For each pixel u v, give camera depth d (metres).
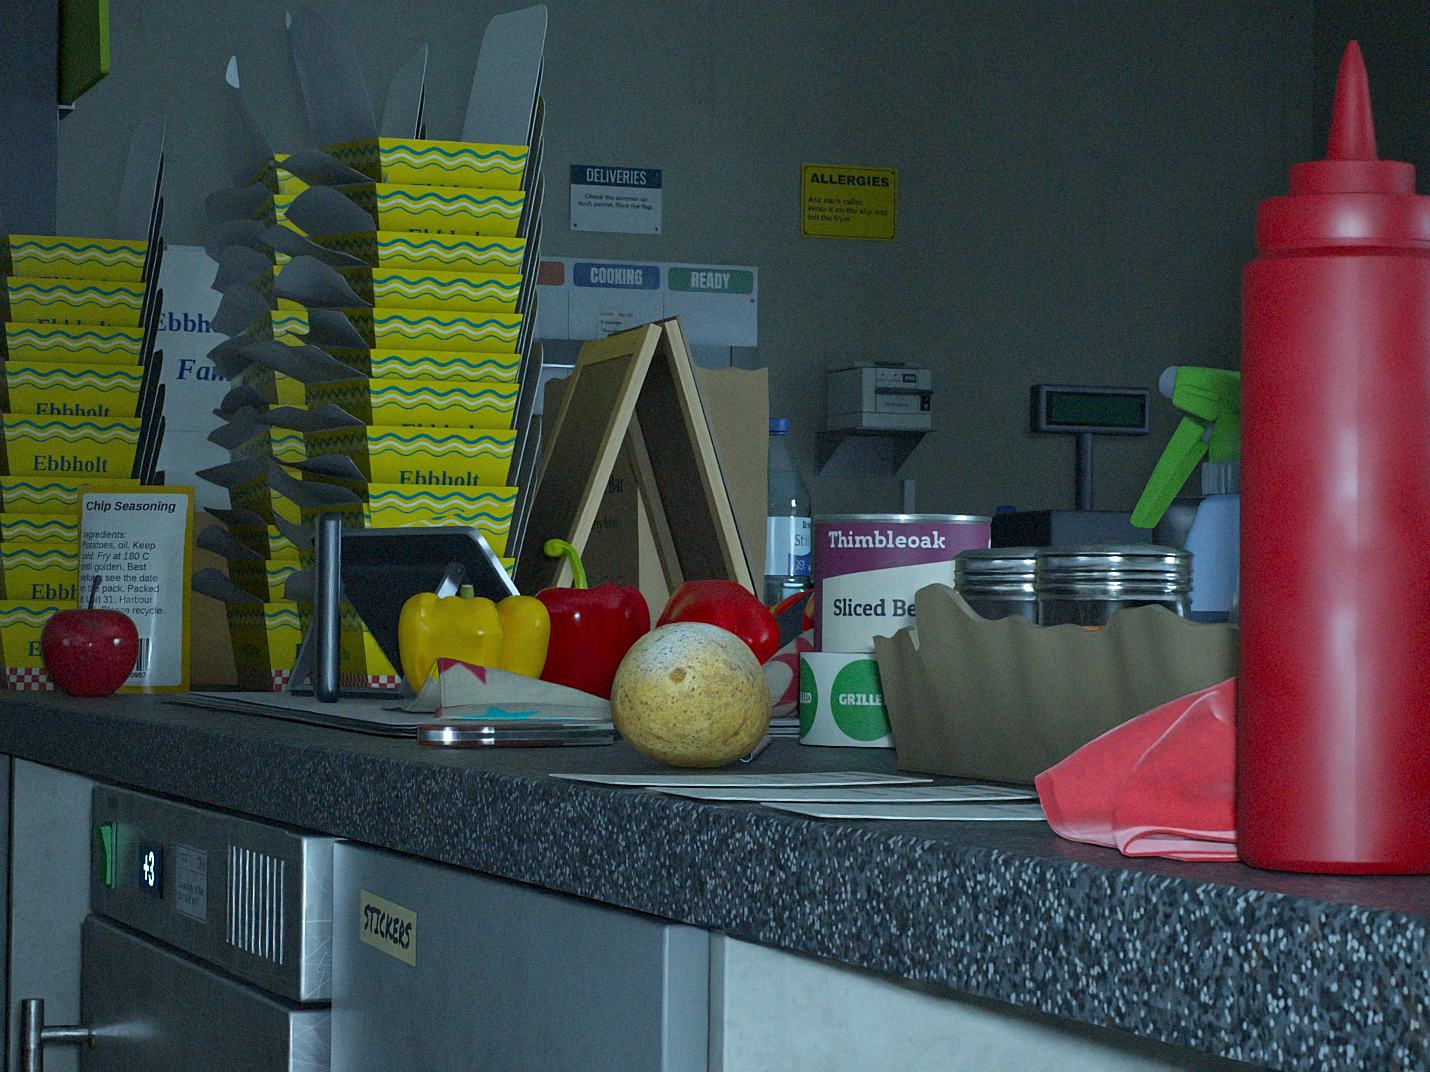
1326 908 0.783
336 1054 1.685
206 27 6.660
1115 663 1.248
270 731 1.904
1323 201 0.868
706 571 2.907
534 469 2.790
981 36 7.216
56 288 2.942
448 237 2.736
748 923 1.126
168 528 2.849
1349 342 0.861
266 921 1.779
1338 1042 0.776
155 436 2.989
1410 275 0.863
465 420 2.743
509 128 2.819
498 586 2.385
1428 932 0.742
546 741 1.698
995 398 7.211
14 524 2.929
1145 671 1.220
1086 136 7.294
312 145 6.726
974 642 1.353
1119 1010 0.877
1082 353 7.281
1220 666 1.165
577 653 2.313
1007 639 1.327
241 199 3.097
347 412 2.787
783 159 7.060
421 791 1.503
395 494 2.713
